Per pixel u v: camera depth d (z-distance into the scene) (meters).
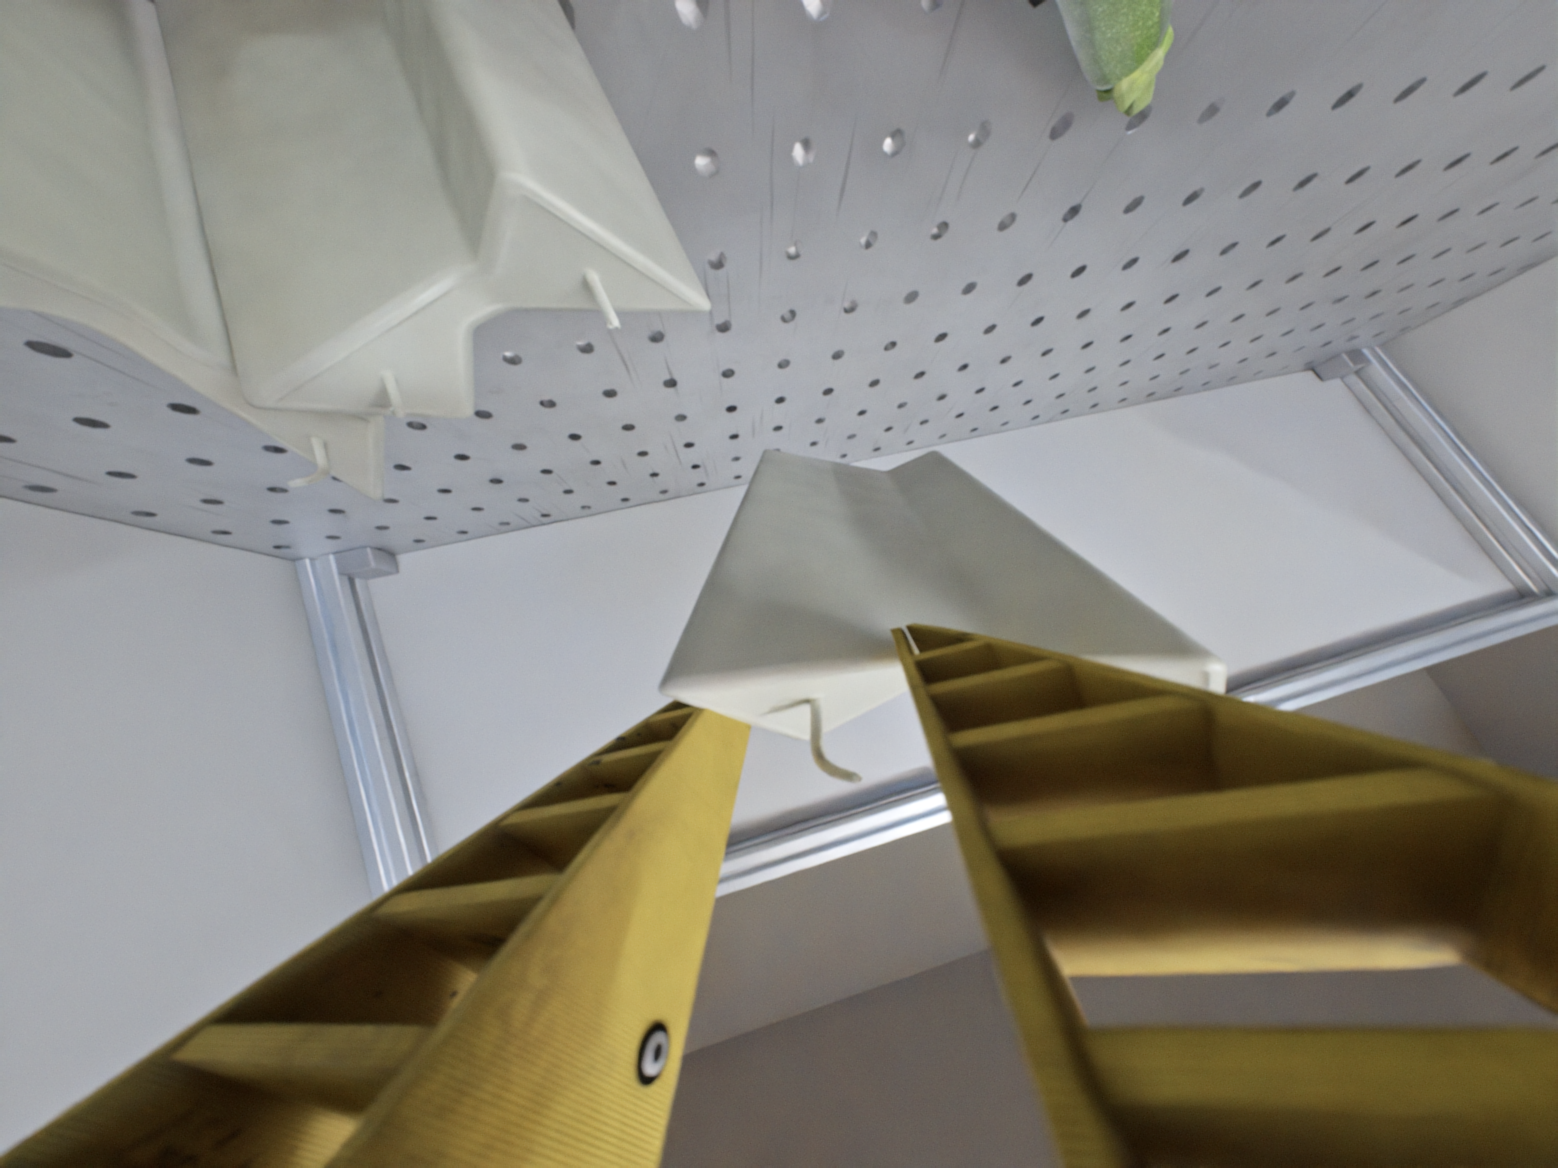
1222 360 0.577
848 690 0.082
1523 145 0.329
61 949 0.242
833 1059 1.092
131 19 0.121
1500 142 0.320
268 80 0.114
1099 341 0.451
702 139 0.195
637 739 0.072
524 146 0.080
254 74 0.115
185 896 0.294
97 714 0.291
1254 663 0.570
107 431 0.263
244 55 0.117
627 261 0.093
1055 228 0.294
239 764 0.353
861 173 0.227
